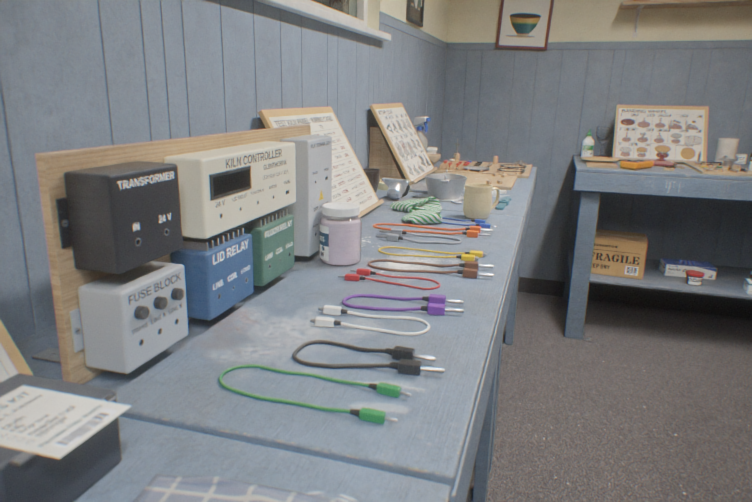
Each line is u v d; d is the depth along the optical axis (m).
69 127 0.856
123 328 0.659
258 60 1.367
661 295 3.557
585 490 1.915
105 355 0.675
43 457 0.461
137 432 0.599
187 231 0.805
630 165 2.814
